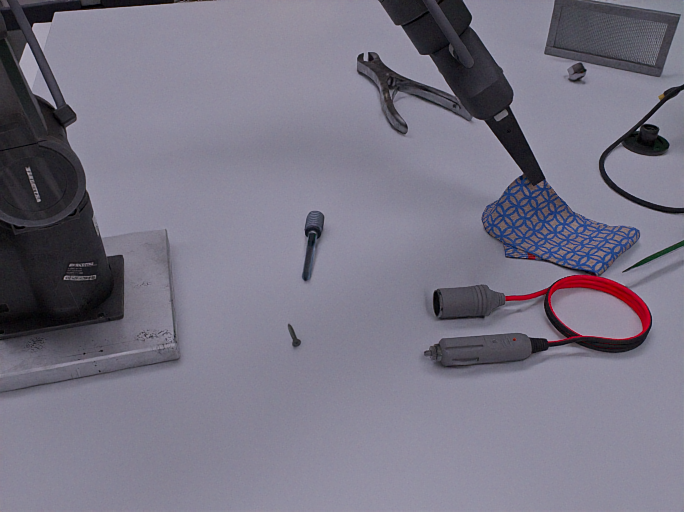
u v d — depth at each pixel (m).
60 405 0.429
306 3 1.178
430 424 0.417
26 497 0.375
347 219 0.609
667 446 0.404
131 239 0.553
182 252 0.566
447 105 0.802
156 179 0.668
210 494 0.377
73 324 0.463
